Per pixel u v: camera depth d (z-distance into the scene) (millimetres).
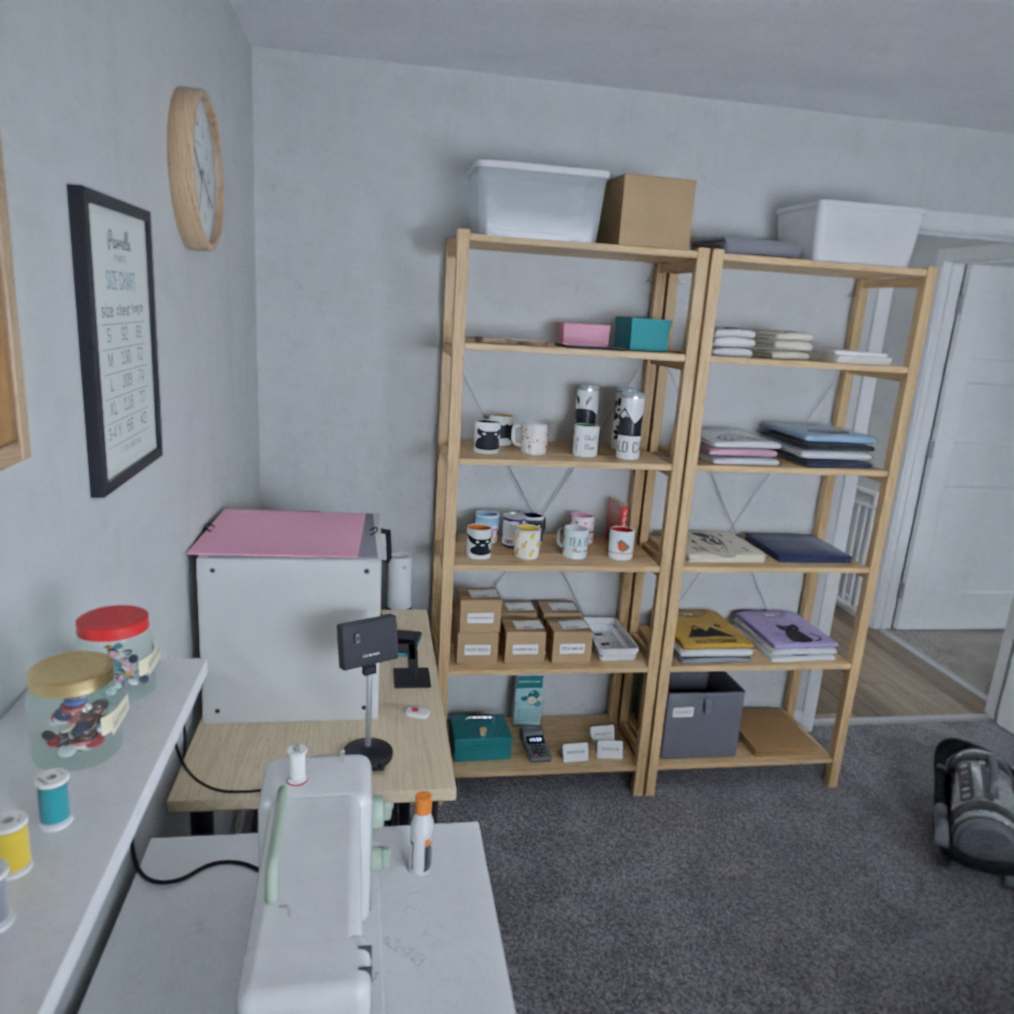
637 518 2797
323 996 707
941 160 2686
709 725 2725
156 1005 995
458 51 2202
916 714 3423
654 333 2396
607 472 2792
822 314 2764
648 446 2752
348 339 2529
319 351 2524
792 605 3061
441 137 2414
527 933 2088
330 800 975
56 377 925
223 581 1572
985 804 2354
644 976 1975
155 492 1356
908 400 2476
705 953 2059
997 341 3999
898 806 2752
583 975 1967
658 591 2514
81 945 548
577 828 2526
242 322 2207
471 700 2946
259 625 1608
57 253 921
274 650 1628
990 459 4166
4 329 759
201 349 1693
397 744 1616
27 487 853
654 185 2214
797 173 2619
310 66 2307
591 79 2386
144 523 1294
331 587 1611
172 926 1120
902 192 2693
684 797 2726
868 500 4456
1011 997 1982
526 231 2286
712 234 2627
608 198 2333
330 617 1628
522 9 1863
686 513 2457
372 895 1093
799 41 1957
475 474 2716
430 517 2731
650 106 2488
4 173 741
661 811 2639
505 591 2850
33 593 873
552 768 2638
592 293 2615
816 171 2627
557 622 2626
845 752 3082
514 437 2469
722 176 2582
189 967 1054
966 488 4200
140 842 1307
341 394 2571
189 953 1076
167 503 1437
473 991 1045
